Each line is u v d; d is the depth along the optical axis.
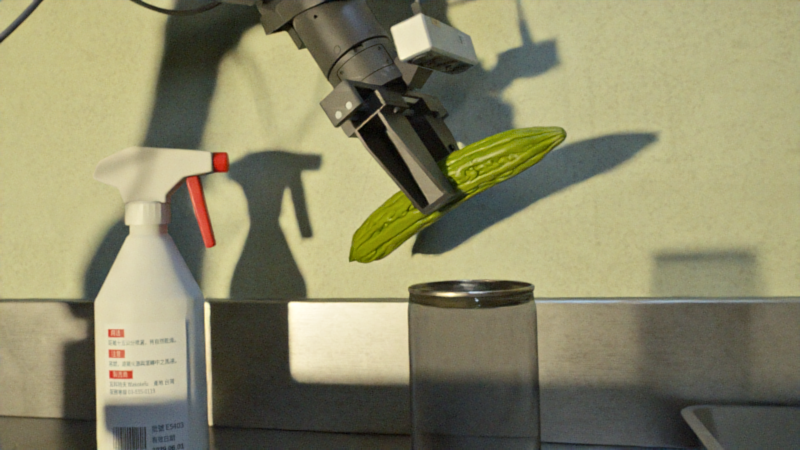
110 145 0.656
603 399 0.523
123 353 0.478
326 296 0.603
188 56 0.637
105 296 0.486
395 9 0.589
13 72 0.684
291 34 0.522
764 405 0.496
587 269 0.549
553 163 0.556
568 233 0.553
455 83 0.576
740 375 0.500
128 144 0.652
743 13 0.523
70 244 0.667
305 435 0.571
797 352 0.491
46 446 0.561
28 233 0.679
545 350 0.534
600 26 0.548
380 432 0.565
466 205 0.573
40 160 0.676
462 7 0.575
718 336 0.504
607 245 0.546
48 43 0.674
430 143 0.490
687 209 0.531
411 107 0.495
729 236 0.524
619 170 0.544
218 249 0.628
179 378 0.486
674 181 0.534
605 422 0.522
